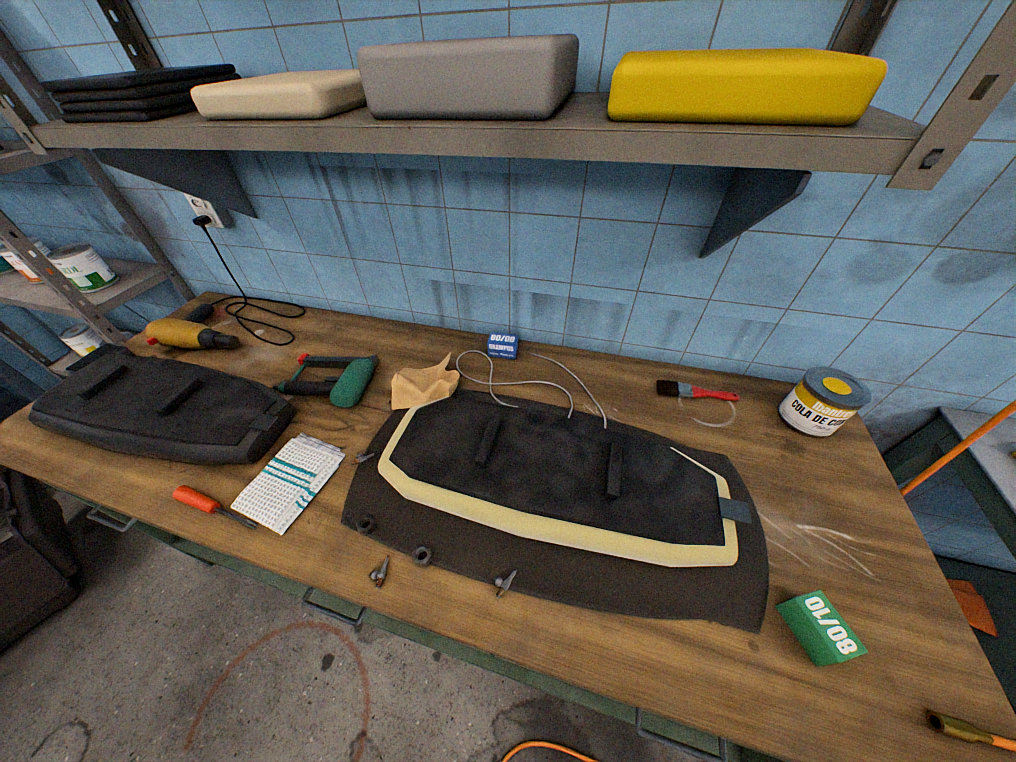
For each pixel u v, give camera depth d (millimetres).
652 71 339
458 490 573
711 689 452
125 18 677
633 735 1019
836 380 682
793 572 543
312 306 1135
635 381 846
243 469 714
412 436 665
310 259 994
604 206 678
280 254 1014
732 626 497
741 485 647
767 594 523
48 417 740
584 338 913
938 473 885
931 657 462
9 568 1404
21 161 837
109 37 716
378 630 1227
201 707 1096
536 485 565
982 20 407
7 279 1177
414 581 557
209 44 673
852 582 530
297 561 584
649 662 474
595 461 595
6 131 981
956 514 964
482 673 1134
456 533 606
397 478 615
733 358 828
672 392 800
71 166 1005
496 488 565
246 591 1329
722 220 593
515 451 611
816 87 313
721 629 497
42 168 1045
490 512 562
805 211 591
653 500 547
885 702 434
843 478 649
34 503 1219
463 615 522
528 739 1022
